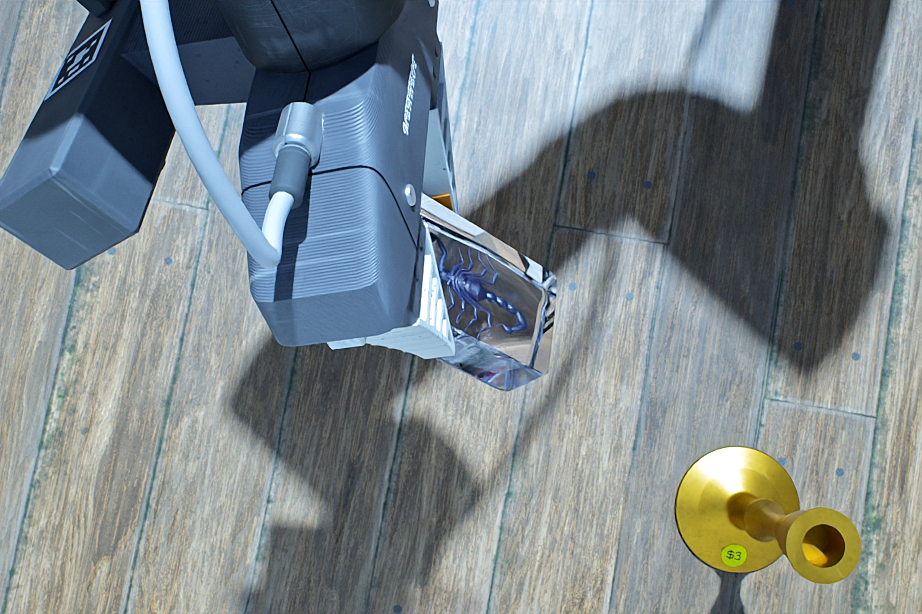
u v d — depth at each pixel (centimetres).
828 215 64.7
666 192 64.9
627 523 62.7
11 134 65.2
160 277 64.3
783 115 65.4
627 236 64.6
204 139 15.8
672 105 65.4
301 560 62.5
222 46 23.0
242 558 62.5
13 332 63.9
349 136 20.5
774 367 63.7
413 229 22.4
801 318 64.0
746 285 64.2
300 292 20.3
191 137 15.6
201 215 64.7
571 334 63.9
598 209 64.7
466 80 65.6
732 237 64.6
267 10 20.7
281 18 20.9
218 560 62.5
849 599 62.2
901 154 65.1
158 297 64.1
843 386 63.6
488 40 65.9
